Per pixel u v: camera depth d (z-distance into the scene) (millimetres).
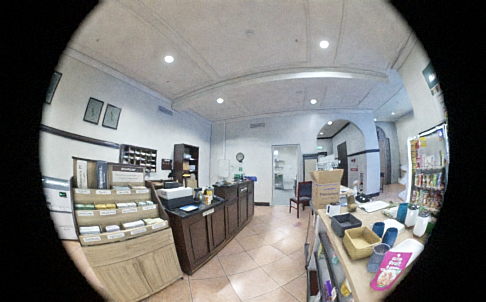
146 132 2565
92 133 1186
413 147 717
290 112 4267
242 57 1964
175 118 3526
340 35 1056
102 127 1418
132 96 2080
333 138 6900
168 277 636
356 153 3875
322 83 2188
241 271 1084
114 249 333
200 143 4677
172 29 1122
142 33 965
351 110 3445
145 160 2301
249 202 2802
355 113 3404
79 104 781
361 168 3453
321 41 1333
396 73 1037
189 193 1427
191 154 4025
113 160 1679
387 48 691
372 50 981
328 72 1936
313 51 1605
